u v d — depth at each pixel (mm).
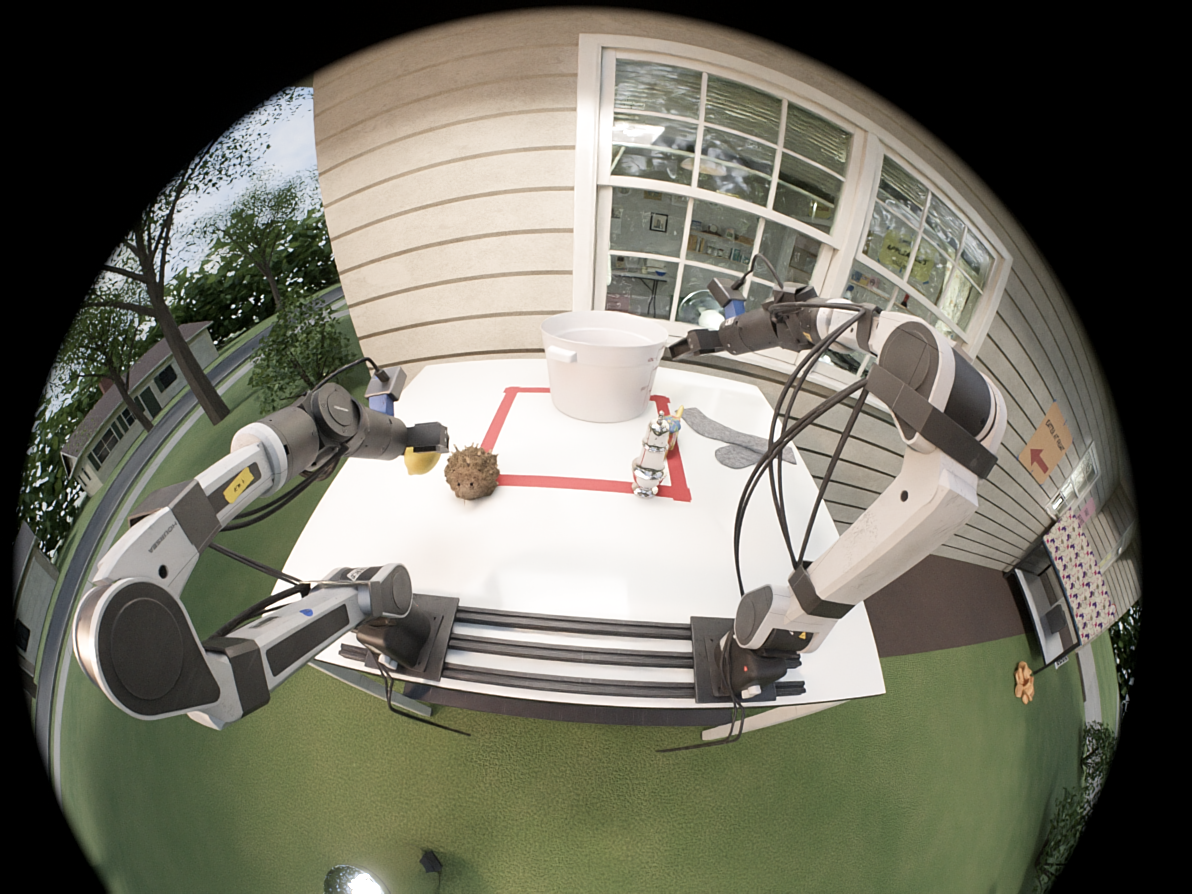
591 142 382
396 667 414
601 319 740
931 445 107
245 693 128
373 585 279
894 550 155
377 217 526
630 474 658
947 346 72
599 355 586
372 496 623
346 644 432
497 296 860
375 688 827
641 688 420
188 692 76
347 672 700
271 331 1941
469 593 508
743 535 583
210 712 97
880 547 162
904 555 155
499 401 813
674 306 897
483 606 497
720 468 684
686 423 771
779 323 270
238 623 175
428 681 432
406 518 589
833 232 472
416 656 414
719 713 1037
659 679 443
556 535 570
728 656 377
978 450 87
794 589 261
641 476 567
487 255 727
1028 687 932
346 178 347
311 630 205
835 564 211
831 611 238
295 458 182
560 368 656
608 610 498
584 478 648
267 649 155
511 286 831
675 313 920
